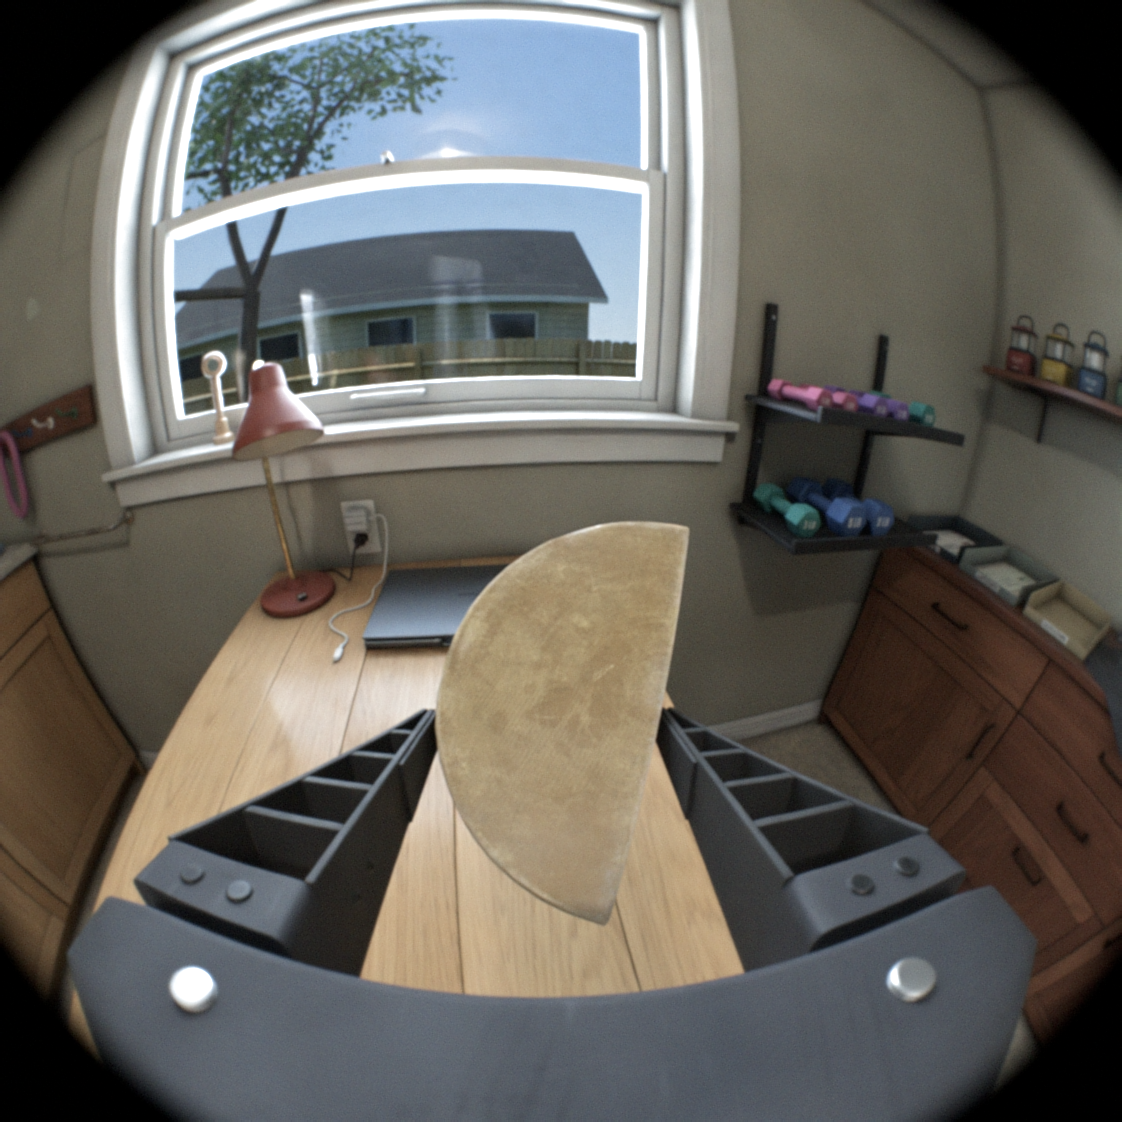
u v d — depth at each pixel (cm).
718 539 100.5
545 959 27.3
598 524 93.2
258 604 72.3
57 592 70.8
